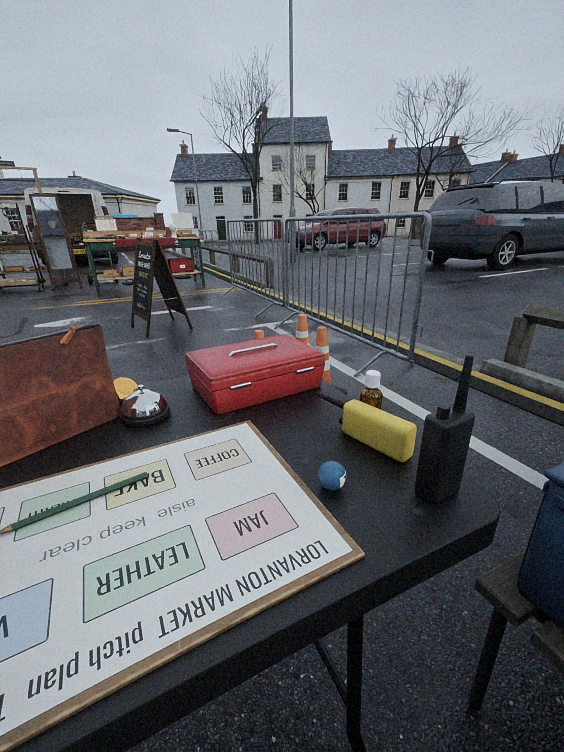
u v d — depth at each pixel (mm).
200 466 515
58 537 406
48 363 550
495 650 764
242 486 474
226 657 298
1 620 325
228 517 425
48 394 559
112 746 273
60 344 557
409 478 492
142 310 3752
